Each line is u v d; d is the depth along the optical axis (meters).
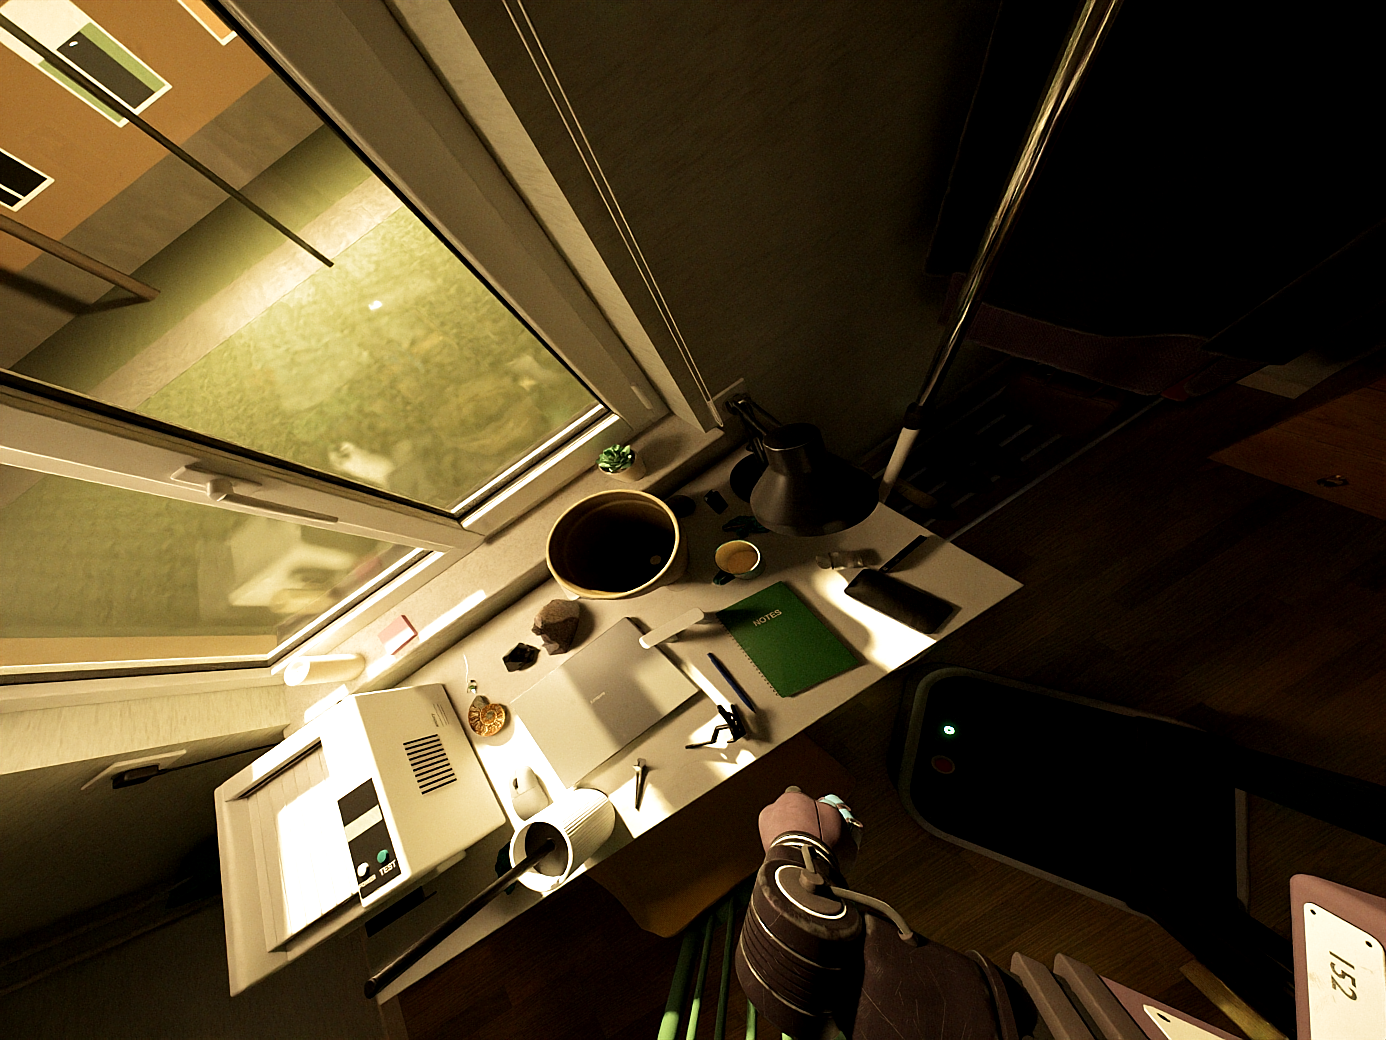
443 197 0.384
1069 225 0.460
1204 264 0.411
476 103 0.331
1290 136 0.316
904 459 0.694
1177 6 0.307
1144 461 1.238
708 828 0.822
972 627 1.209
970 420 1.466
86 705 0.660
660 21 0.306
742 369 0.700
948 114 0.508
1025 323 0.661
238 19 0.275
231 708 0.796
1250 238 0.378
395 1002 1.292
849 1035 0.223
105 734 0.647
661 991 1.101
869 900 0.260
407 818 0.609
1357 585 0.988
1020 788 0.862
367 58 0.301
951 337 0.406
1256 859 0.872
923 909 1.003
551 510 0.852
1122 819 0.797
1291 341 0.407
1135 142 0.377
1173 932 0.667
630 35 0.303
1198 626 1.050
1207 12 0.303
